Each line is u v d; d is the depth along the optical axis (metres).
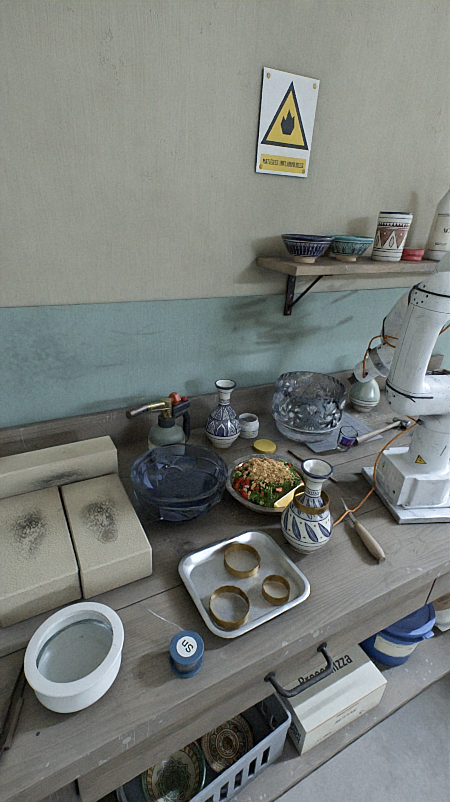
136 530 0.691
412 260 1.126
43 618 0.608
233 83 0.837
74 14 0.684
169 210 0.881
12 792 0.436
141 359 0.994
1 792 0.436
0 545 0.648
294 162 0.964
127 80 0.752
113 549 0.651
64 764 0.458
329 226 1.094
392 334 0.939
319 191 1.035
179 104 0.807
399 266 1.040
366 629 0.759
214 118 0.847
